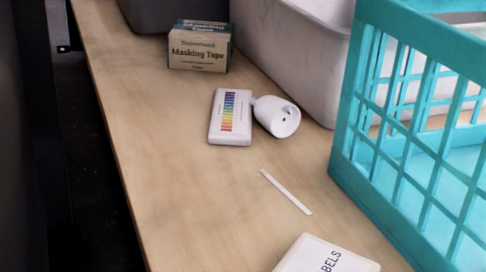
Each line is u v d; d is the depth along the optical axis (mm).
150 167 539
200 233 453
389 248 452
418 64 625
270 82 754
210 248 437
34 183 610
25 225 419
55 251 726
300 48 653
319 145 602
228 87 729
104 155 952
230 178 531
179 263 419
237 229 461
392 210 449
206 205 489
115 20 961
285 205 497
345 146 516
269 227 466
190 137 599
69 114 1082
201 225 463
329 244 418
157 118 635
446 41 364
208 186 516
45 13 621
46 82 661
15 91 495
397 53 419
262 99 619
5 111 374
